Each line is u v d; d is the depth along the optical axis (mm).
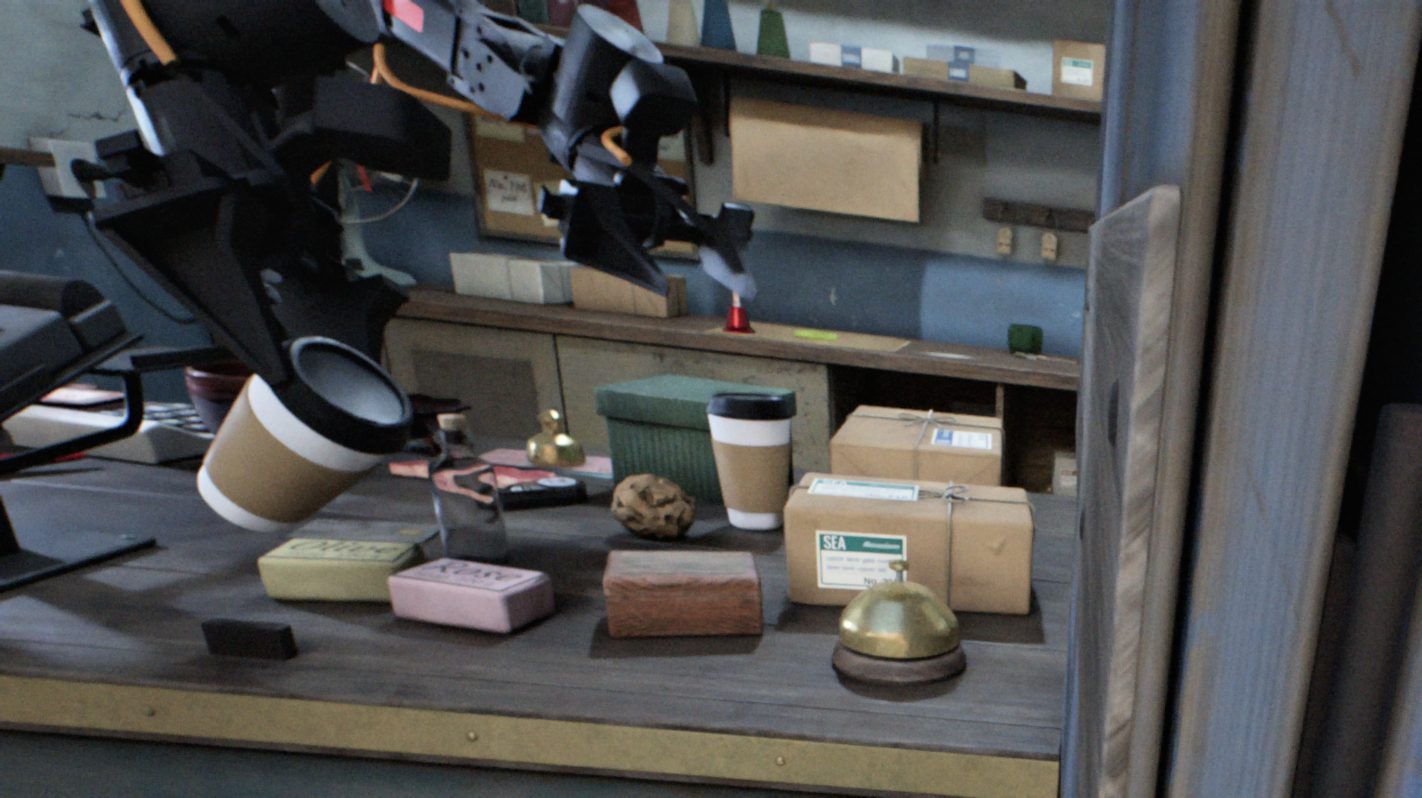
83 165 1843
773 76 2231
